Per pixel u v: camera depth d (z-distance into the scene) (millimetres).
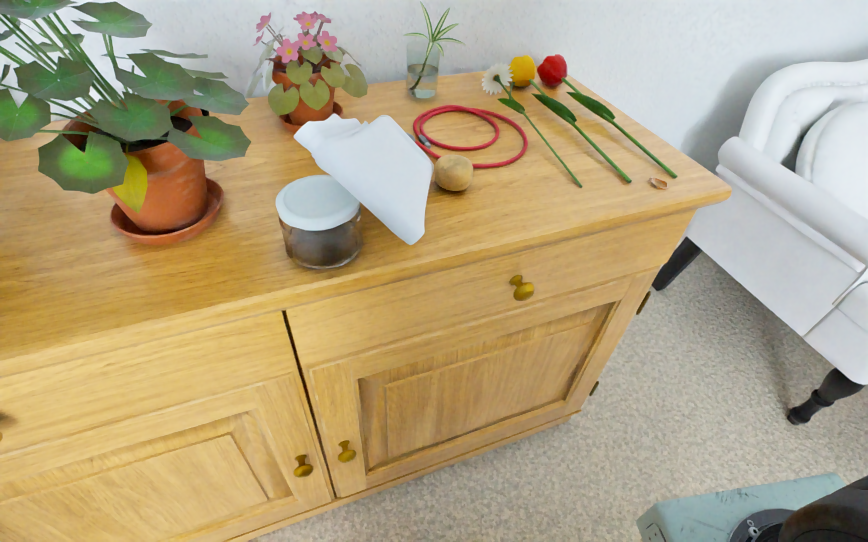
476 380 777
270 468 742
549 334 767
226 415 588
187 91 396
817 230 982
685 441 1128
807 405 1119
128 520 679
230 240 509
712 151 1374
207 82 446
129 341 422
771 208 1062
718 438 1137
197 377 518
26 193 556
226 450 645
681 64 1095
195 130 452
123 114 362
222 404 569
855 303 950
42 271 464
